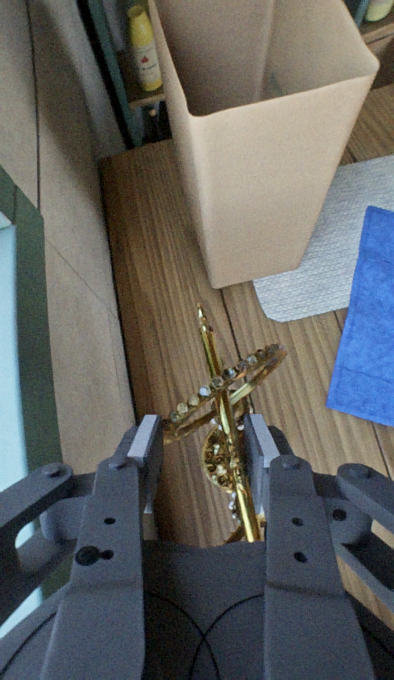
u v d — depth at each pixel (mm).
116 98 1234
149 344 428
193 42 305
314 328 404
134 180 513
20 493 76
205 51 315
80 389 258
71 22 607
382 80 1298
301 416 377
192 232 468
